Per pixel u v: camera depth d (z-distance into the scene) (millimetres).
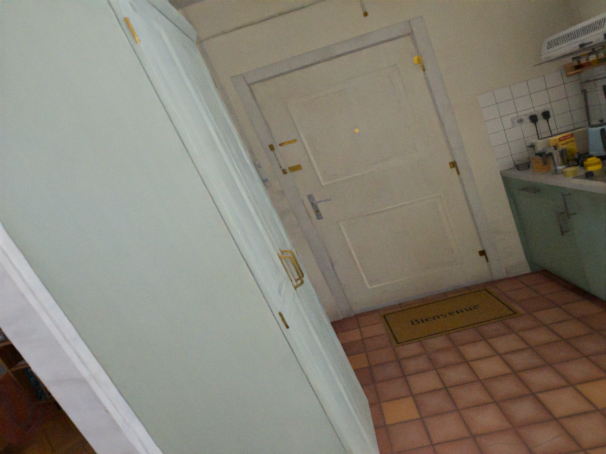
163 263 940
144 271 947
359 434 1321
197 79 1183
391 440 1661
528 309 2308
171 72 944
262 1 2274
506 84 2388
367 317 2789
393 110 2442
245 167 1354
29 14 781
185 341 1004
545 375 1766
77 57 804
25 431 2512
